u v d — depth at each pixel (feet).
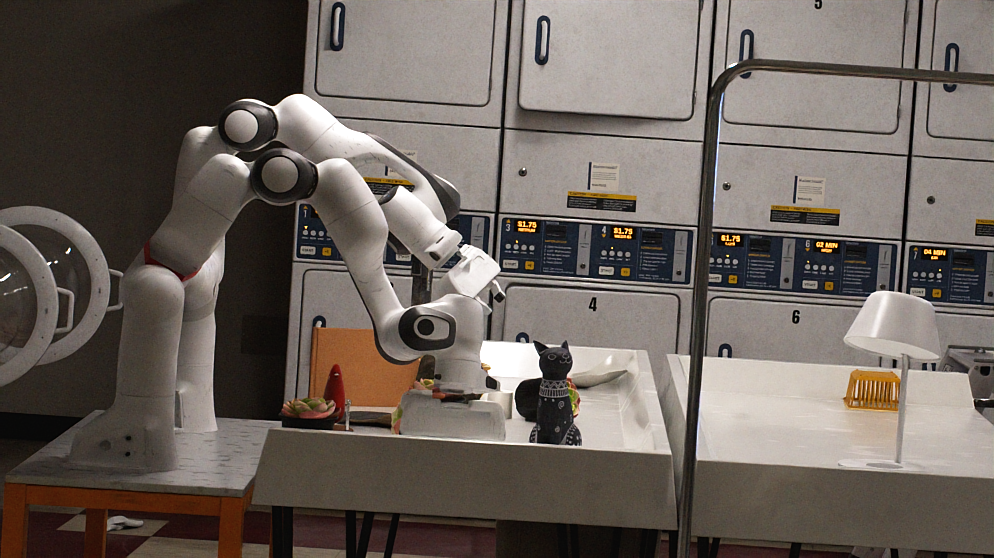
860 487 16.900
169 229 17.369
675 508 17.013
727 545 31.383
